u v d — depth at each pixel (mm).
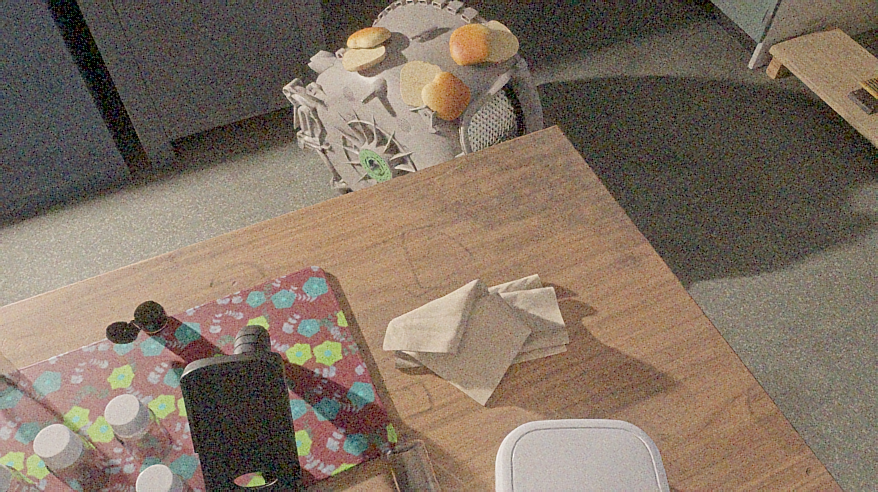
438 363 745
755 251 1922
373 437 703
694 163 2108
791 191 2049
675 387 744
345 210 876
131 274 817
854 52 2260
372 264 829
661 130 2187
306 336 768
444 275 822
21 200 1924
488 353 744
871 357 1739
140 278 813
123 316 784
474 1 2556
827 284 1862
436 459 695
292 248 841
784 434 715
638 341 775
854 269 1891
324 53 1684
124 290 804
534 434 640
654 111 2236
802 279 1870
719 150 2140
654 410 728
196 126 1994
